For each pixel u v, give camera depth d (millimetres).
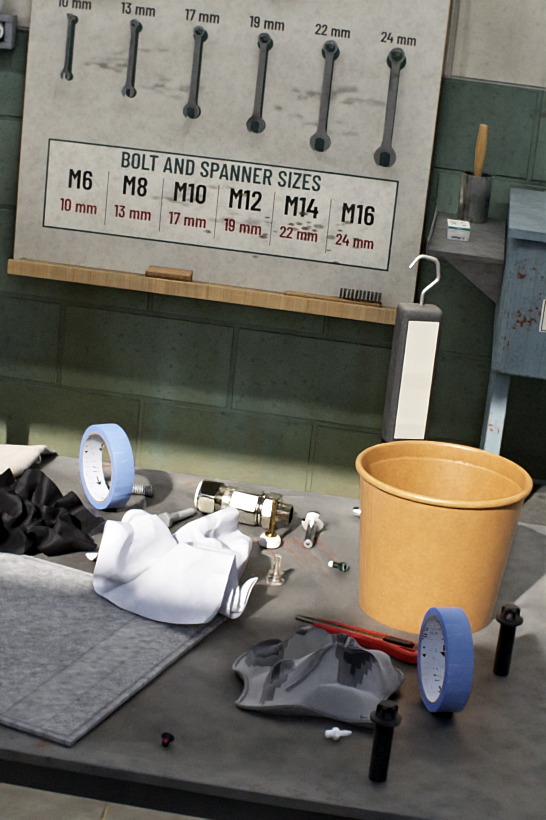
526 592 1834
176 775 1388
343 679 1525
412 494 1647
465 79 4069
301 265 4226
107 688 1513
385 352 4281
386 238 4178
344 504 2037
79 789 1453
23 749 1401
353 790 1394
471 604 1699
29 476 1882
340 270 4216
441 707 1511
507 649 1617
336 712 1506
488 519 1661
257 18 4071
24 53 4196
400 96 4076
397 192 4142
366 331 4273
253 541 1896
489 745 1492
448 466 1809
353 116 4106
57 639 1596
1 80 4223
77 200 4259
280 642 1564
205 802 1439
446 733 1506
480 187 3977
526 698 1588
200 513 1961
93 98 4181
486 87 4064
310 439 4372
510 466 1766
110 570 1696
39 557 1790
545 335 3642
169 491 2019
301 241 4209
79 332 4378
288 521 1937
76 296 4352
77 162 4231
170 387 4385
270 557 1857
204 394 4378
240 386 4359
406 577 1684
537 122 4073
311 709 1505
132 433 4434
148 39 4122
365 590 1732
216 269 4259
